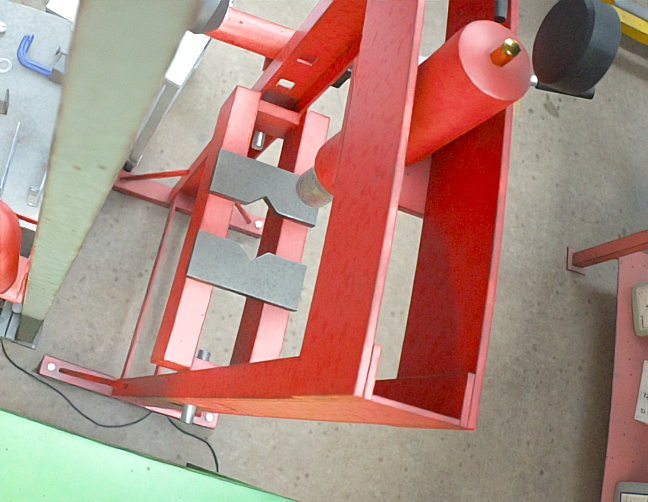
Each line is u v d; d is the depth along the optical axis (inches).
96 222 89.74
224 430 82.72
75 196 21.97
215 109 96.43
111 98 14.70
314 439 83.20
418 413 22.85
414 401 26.33
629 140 102.18
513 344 89.33
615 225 96.87
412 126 28.92
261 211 92.25
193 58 67.57
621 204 98.17
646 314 81.35
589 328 91.05
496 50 24.66
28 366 83.20
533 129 100.72
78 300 86.32
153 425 82.23
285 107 61.19
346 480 81.83
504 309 90.86
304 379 27.51
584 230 96.03
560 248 94.68
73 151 18.34
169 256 89.17
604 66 21.16
